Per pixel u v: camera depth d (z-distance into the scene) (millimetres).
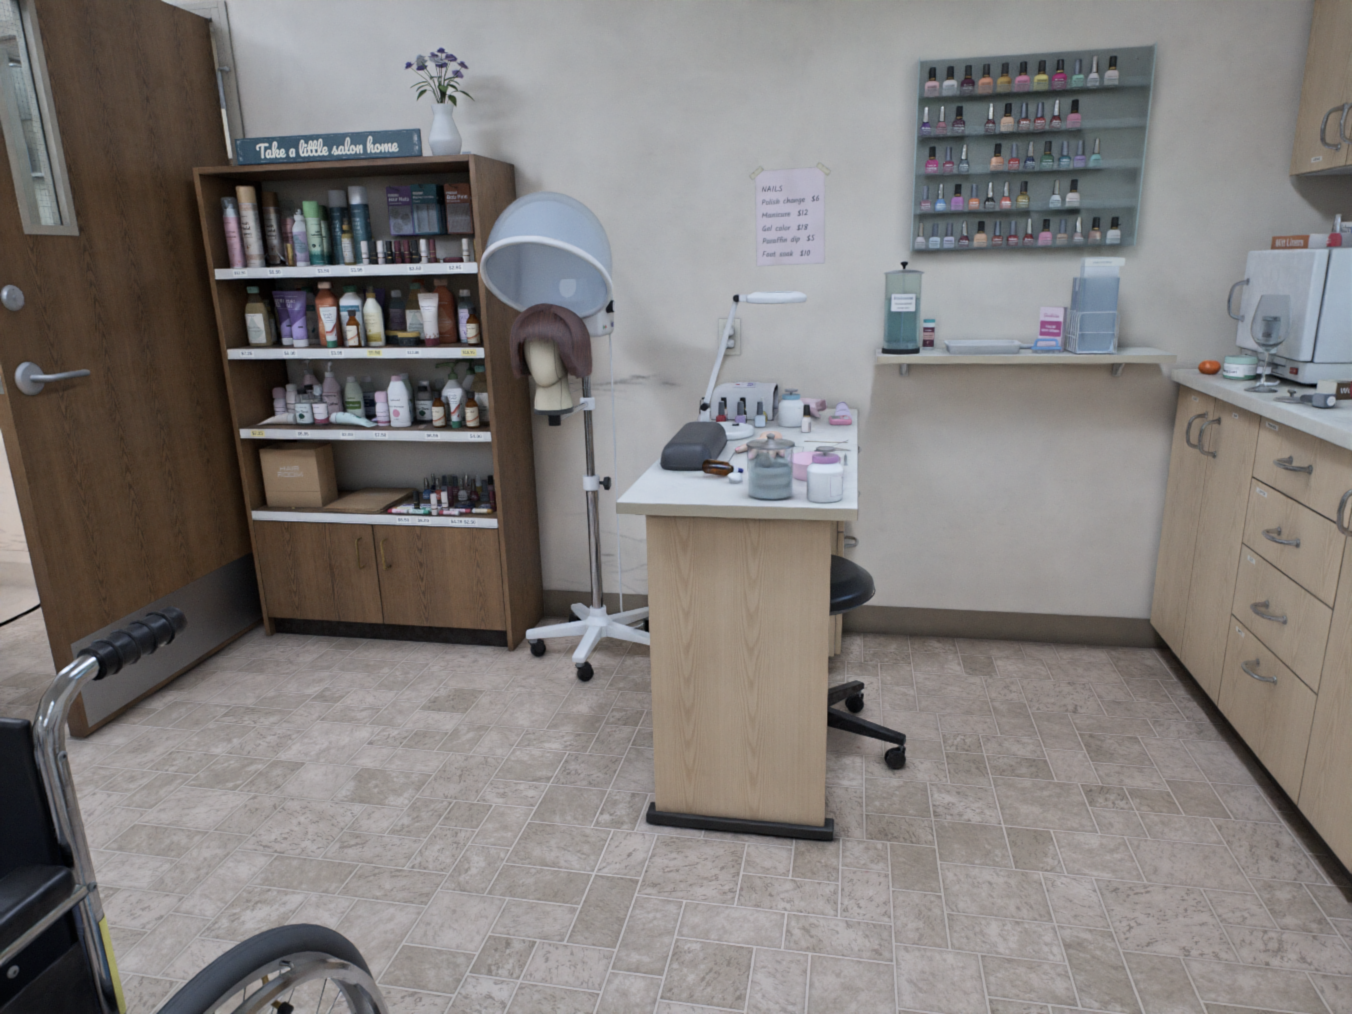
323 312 2806
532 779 2228
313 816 2100
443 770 2278
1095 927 1695
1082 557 2845
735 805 1992
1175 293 2595
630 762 2293
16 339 2233
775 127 2682
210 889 1860
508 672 2818
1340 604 1730
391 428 2884
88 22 2432
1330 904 1739
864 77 2600
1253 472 2121
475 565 2911
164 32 2711
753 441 1812
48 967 734
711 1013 1522
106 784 2253
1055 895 1781
